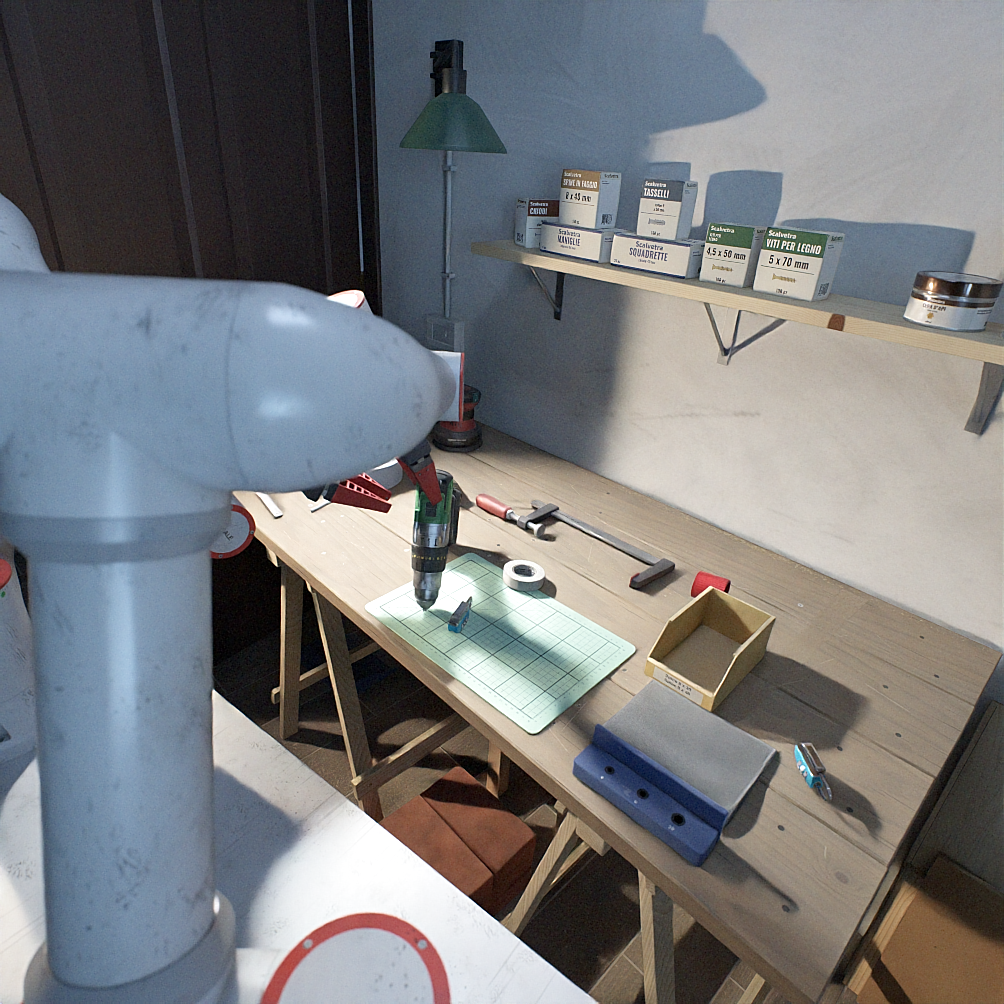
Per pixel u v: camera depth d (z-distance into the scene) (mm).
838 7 961
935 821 1180
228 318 322
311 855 705
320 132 1736
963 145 909
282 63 1594
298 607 1508
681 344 1308
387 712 1904
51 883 365
